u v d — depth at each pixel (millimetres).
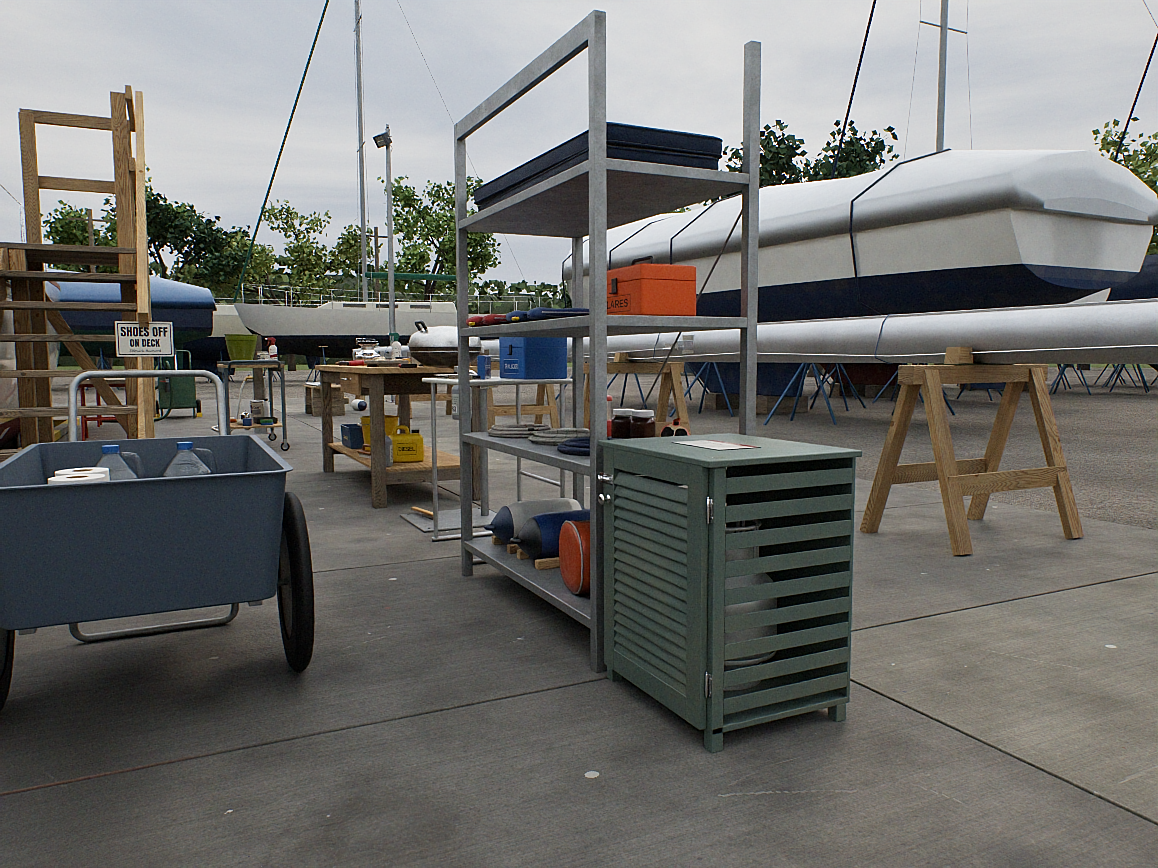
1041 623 2659
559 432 2957
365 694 2125
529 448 2676
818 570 2025
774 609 1842
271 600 2957
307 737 1885
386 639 2540
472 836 1491
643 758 1778
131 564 1774
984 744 1834
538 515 2905
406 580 3214
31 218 5968
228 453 2742
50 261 5982
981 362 3844
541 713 2006
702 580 1773
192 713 2016
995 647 2443
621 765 1748
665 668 1924
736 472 2303
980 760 1761
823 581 1897
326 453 6277
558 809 1579
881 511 4010
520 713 2006
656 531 1947
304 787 1665
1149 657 2355
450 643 2501
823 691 1924
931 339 4026
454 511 4590
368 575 3291
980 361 3840
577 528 2490
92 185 6189
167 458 2664
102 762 1773
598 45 2116
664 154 2302
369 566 3446
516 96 2610
